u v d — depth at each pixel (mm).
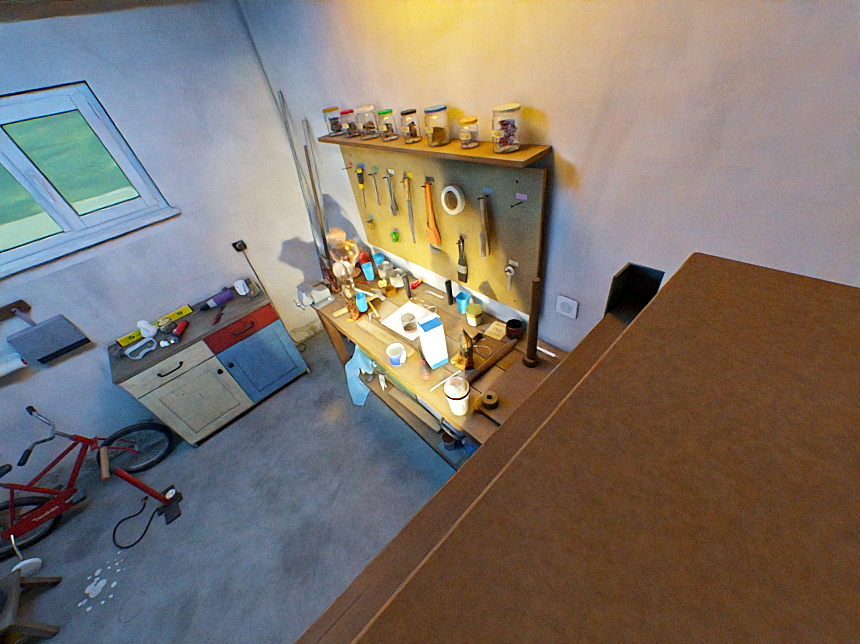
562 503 116
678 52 724
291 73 1924
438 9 1071
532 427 255
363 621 186
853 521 100
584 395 146
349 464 2150
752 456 118
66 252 1867
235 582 1757
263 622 1611
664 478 117
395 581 197
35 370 2008
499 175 1188
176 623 1667
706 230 855
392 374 1578
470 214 1399
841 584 91
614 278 313
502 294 1520
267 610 1644
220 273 2459
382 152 1621
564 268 1238
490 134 1170
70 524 2158
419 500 1913
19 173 1725
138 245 2089
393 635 97
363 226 2195
